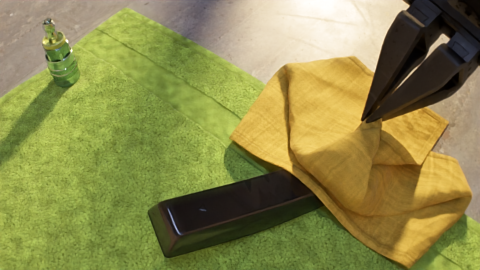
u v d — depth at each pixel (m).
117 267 0.275
